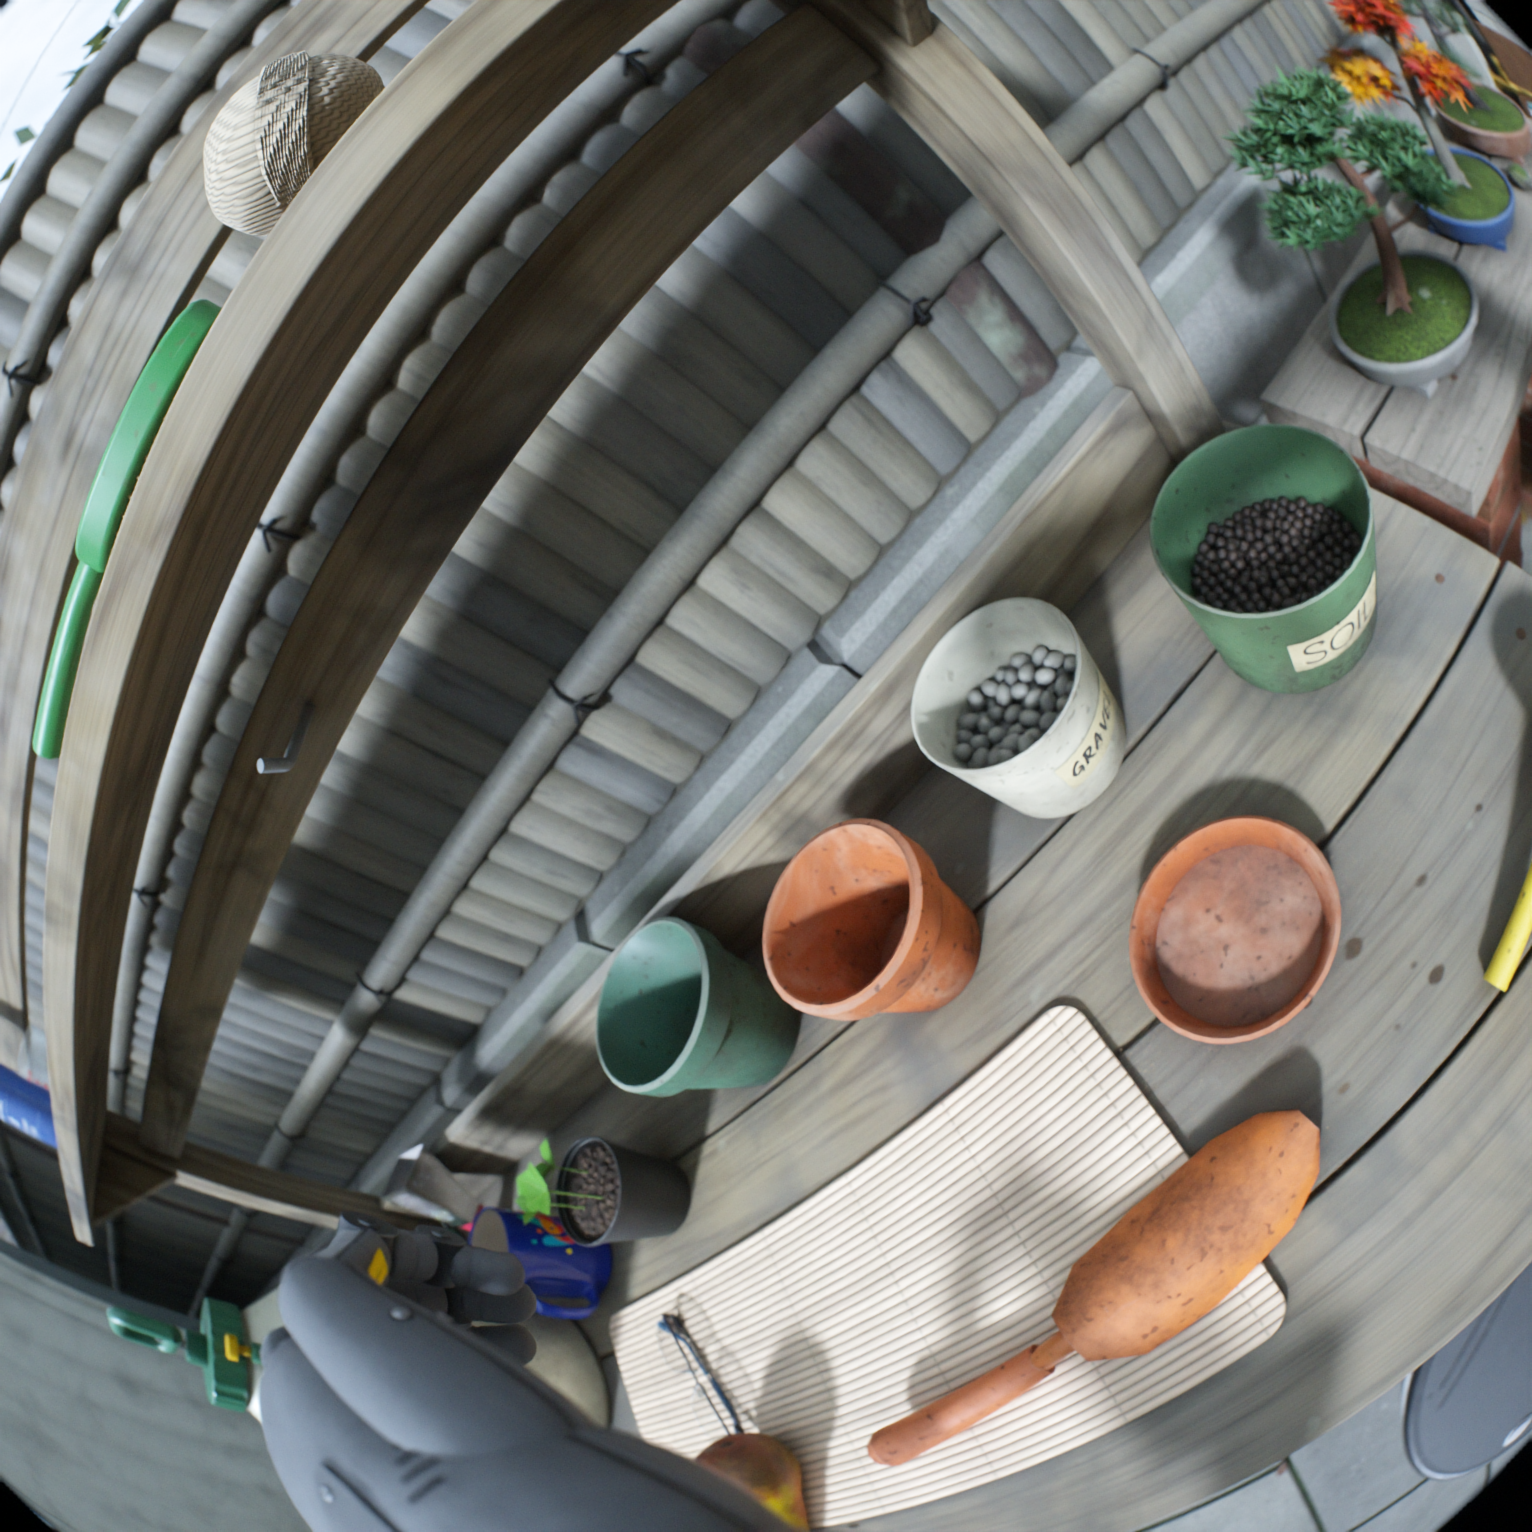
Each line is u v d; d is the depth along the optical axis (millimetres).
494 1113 613
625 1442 55
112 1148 478
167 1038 440
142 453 196
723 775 711
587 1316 454
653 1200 463
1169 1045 309
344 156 129
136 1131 515
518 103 185
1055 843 417
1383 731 278
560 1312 439
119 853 290
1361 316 338
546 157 384
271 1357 70
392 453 296
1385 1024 224
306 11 150
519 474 533
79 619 222
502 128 198
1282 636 283
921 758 512
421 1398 56
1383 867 256
